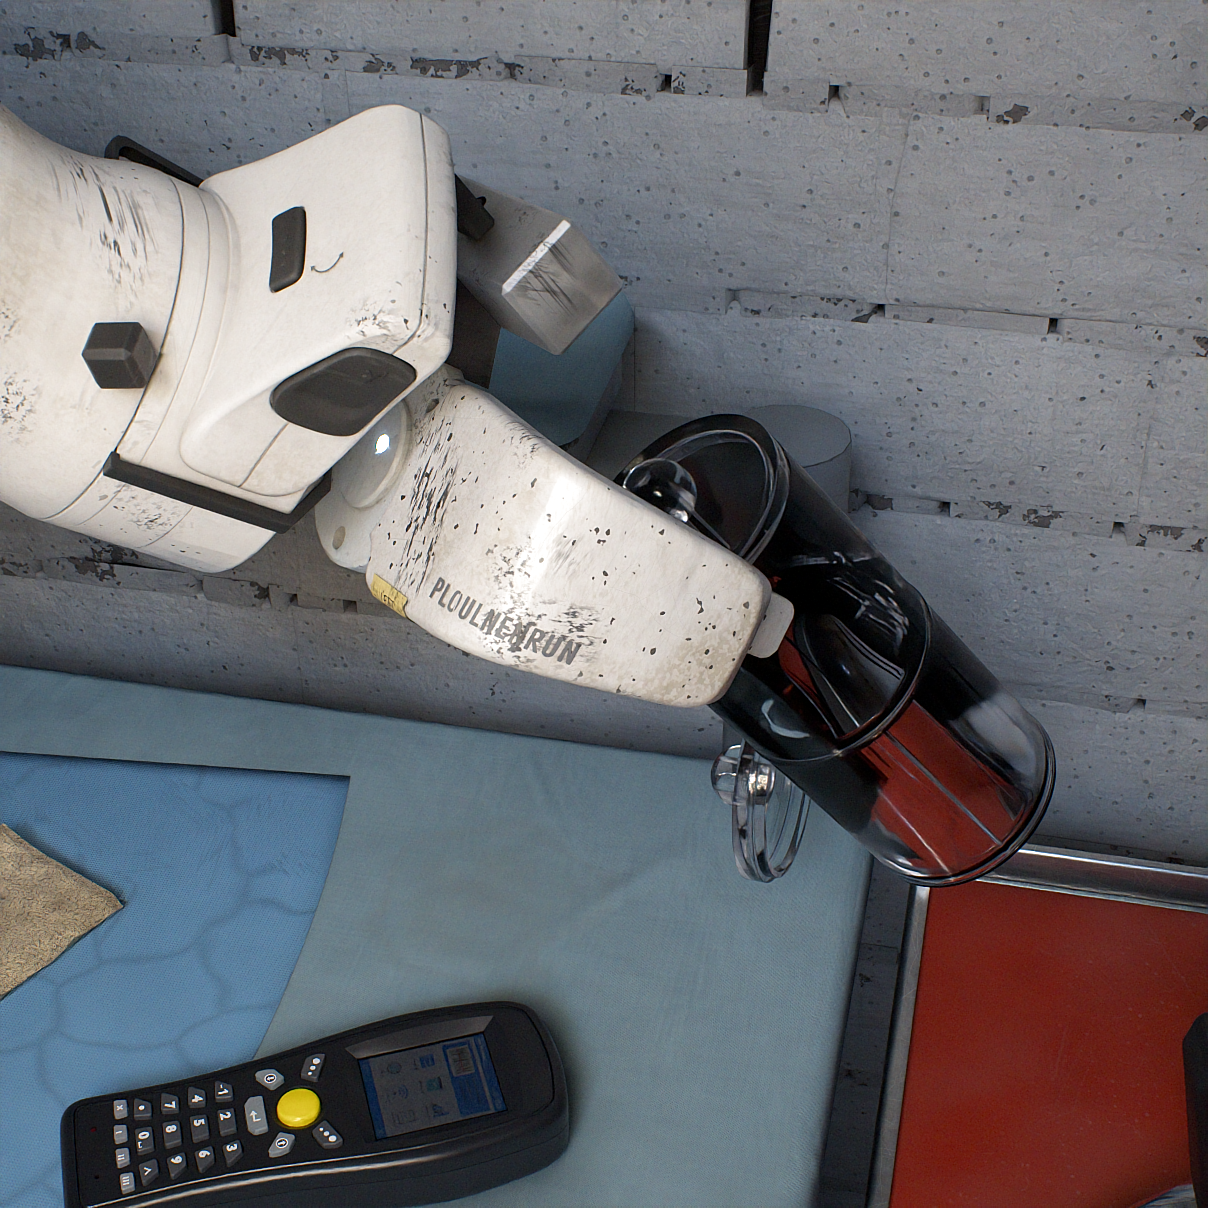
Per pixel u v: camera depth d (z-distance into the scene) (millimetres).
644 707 1056
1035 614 963
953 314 883
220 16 890
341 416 423
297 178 431
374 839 778
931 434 919
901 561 964
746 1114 658
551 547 425
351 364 407
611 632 434
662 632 440
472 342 486
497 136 883
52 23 901
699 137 861
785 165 860
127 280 412
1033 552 944
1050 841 1045
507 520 428
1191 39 789
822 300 894
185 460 425
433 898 749
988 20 803
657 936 730
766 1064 677
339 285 408
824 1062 681
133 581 1086
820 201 865
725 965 717
